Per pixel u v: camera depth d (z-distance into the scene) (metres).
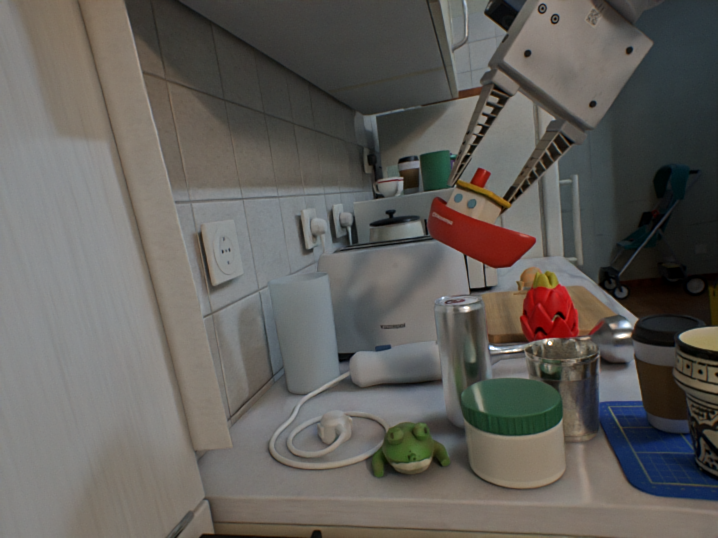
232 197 0.755
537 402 0.452
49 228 0.367
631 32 0.454
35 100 0.373
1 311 0.323
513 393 0.478
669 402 0.487
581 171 4.201
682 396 0.480
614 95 0.469
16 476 0.318
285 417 0.667
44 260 0.359
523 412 0.437
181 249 0.453
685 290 4.159
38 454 0.334
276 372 0.850
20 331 0.334
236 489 0.512
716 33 4.232
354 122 1.612
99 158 0.427
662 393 0.488
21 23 0.374
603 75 0.462
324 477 0.509
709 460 0.422
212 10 0.681
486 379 0.553
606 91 0.467
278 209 0.924
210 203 0.692
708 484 0.419
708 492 0.409
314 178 1.151
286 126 1.008
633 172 4.553
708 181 4.429
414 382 0.717
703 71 4.293
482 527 0.441
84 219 0.401
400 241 0.876
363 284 0.823
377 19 0.804
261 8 0.697
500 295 1.123
